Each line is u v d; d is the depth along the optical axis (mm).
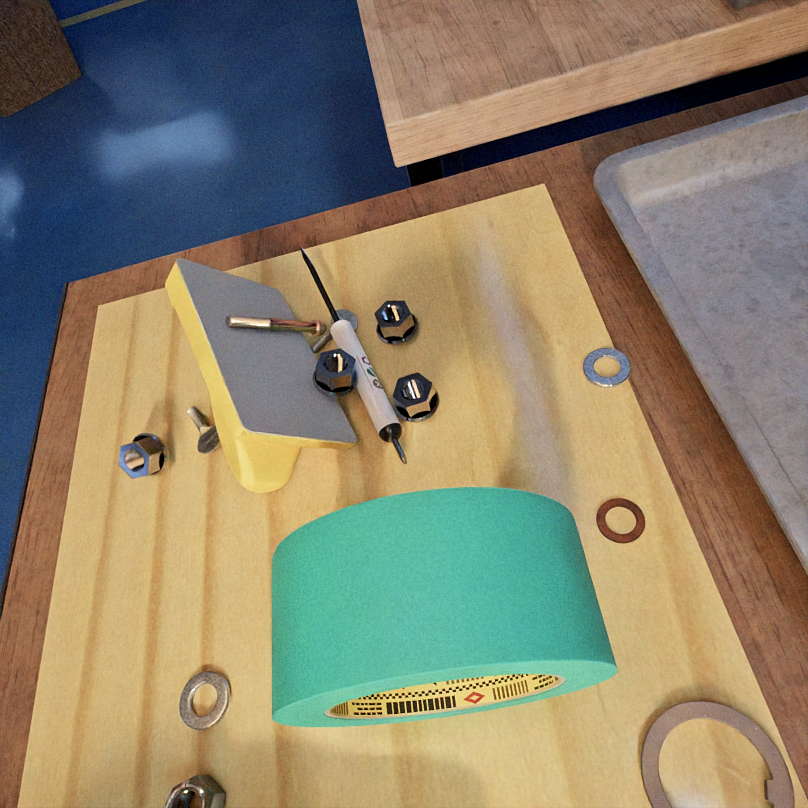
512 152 538
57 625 308
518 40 487
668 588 257
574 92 466
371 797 241
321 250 407
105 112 2388
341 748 252
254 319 323
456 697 236
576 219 377
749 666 237
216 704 269
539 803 229
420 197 417
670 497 276
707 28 445
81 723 280
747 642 244
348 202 1813
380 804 240
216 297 327
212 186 1995
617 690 242
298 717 196
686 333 286
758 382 295
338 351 323
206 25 2583
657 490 279
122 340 403
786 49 463
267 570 299
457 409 323
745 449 253
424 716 239
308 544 187
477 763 240
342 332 346
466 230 388
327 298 366
